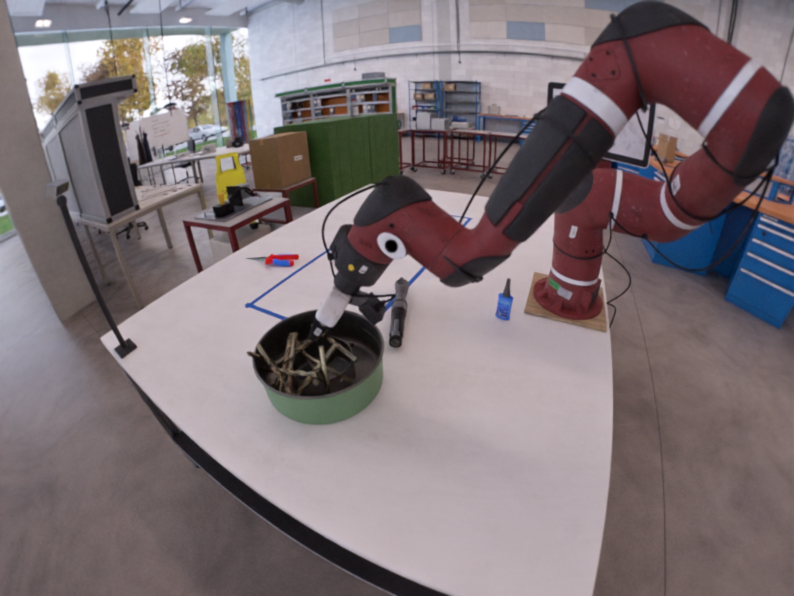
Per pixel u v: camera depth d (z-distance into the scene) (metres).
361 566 0.680
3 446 0.978
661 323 1.790
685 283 2.201
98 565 0.675
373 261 0.501
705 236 2.134
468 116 9.880
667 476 0.936
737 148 0.200
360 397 0.560
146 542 0.805
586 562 0.306
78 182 1.914
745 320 1.682
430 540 0.375
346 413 0.556
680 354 1.521
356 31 9.722
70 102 1.404
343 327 0.734
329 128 3.064
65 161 1.900
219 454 0.493
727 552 0.600
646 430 1.155
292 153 2.946
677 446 1.038
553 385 0.604
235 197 1.740
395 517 0.409
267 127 13.718
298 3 9.700
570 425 0.517
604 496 0.387
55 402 1.314
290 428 0.551
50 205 1.787
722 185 0.257
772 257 1.490
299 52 11.081
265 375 0.635
